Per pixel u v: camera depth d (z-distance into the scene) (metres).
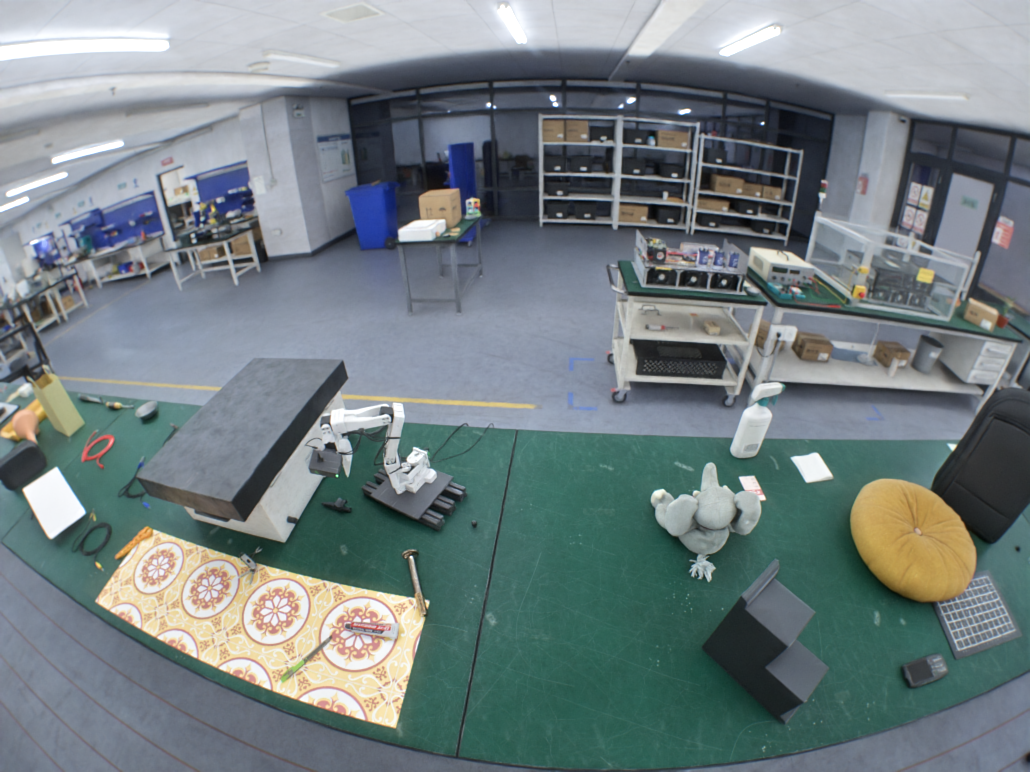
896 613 0.657
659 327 2.473
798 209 6.694
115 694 0.985
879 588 0.720
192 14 1.341
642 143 6.143
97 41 1.063
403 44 3.218
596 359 3.185
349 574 0.849
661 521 0.906
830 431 2.376
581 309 3.982
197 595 0.750
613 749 0.546
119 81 1.693
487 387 2.894
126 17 1.028
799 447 1.153
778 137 7.519
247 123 4.936
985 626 0.546
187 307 4.742
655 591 0.809
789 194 7.695
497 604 0.800
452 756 0.542
